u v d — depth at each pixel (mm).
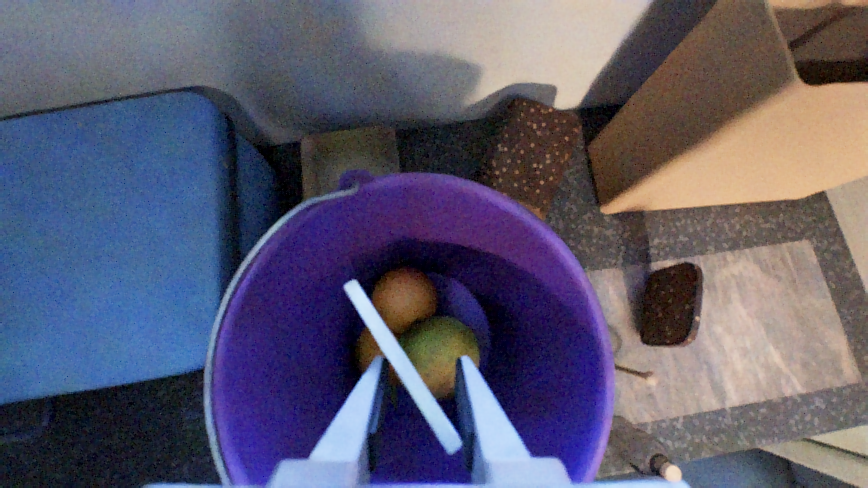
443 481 274
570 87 466
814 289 450
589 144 486
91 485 387
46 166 298
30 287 273
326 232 263
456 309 433
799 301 446
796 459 608
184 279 276
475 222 278
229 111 415
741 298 446
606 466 399
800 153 318
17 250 280
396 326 331
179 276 277
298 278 274
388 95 430
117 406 407
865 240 471
